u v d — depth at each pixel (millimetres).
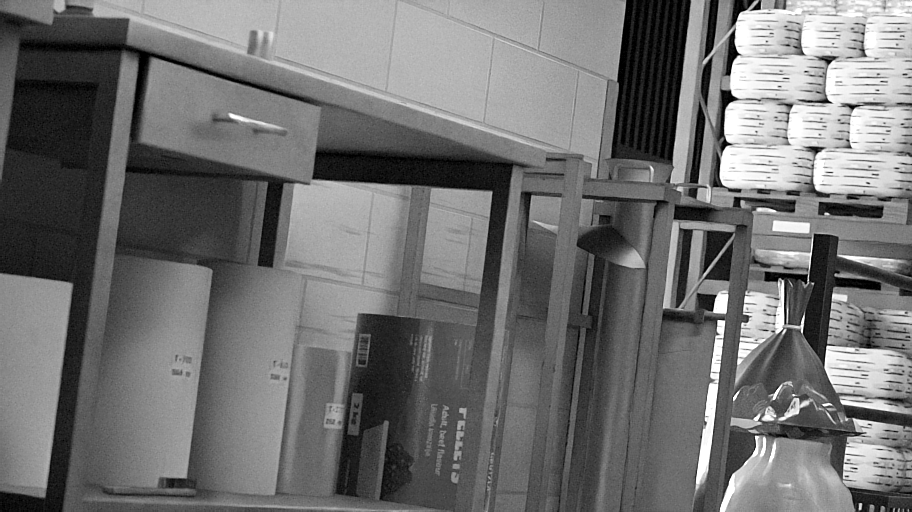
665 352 5522
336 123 3840
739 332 5383
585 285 5601
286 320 3955
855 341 13401
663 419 5496
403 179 4265
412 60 4888
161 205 4213
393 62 4827
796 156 13368
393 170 4279
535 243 5387
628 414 5266
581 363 5611
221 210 4366
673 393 5494
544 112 5380
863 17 13314
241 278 3916
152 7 4152
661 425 5496
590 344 5552
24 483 3378
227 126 3402
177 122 3303
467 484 4117
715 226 13547
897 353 13014
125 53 3217
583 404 5543
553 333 4654
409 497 4425
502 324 4148
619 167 5174
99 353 3215
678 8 25430
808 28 13432
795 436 5544
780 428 5514
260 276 3921
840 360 13100
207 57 3330
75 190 4011
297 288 3983
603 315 5289
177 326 3692
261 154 3478
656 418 5506
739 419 5602
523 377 5384
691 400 5468
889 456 12944
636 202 5273
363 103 3677
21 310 3379
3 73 3026
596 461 5243
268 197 4407
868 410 7196
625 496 4999
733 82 13635
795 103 13532
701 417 5448
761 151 13490
